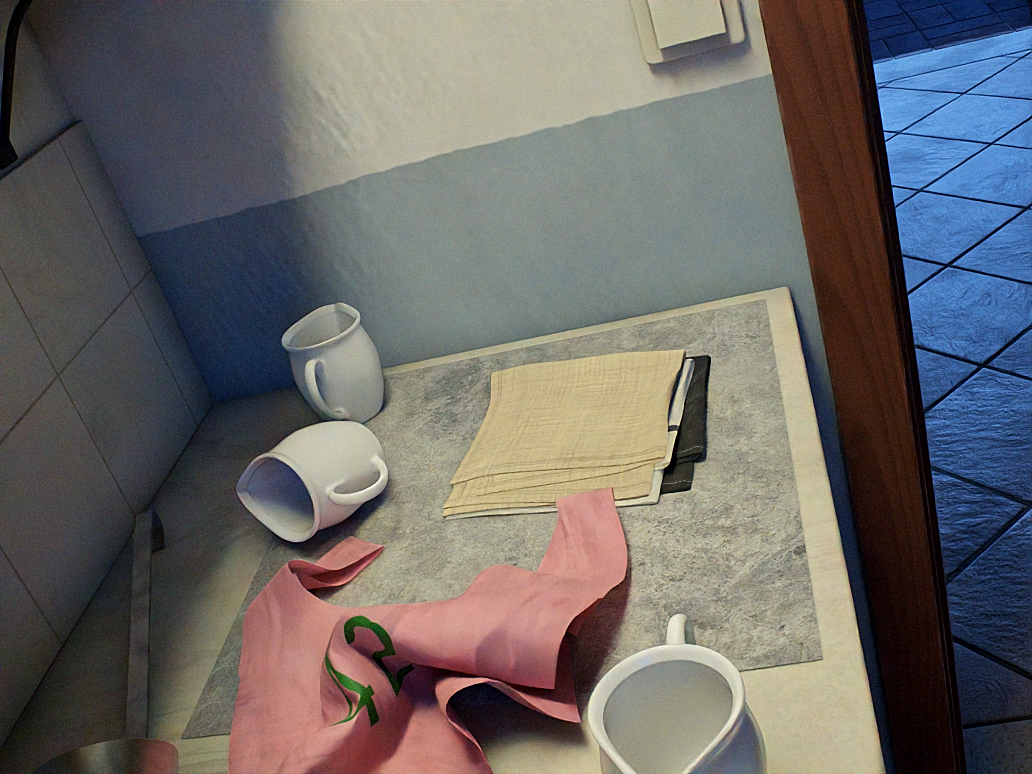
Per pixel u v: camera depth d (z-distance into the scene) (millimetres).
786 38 888
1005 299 2508
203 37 955
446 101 960
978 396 2233
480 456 887
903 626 1172
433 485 888
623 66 928
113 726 744
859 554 1148
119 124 1003
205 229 1046
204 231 1047
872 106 963
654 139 956
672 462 816
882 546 1123
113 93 989
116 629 842
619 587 722
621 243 1007
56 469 876
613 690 532
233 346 1106
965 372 2315
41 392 876
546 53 930
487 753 633
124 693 772
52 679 809
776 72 903
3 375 836
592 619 703
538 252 1020
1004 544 1863
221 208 1033
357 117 976
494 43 931
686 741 567
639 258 1012
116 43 965
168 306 1087
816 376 1052
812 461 778
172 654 795
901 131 3511
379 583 798
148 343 1040
